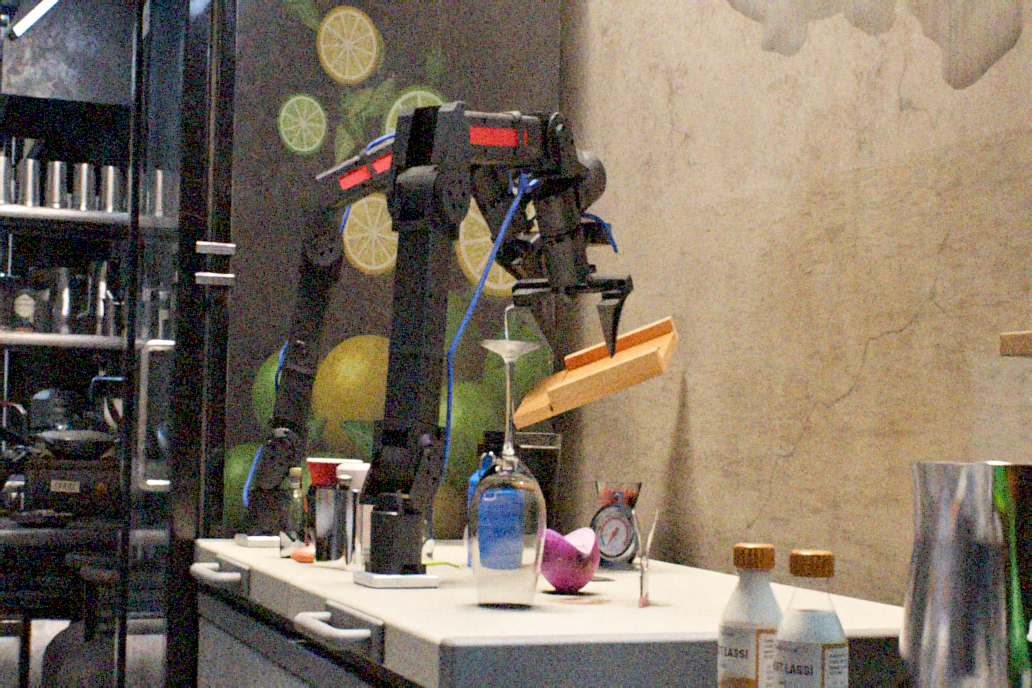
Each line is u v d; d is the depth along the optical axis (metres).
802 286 2.183
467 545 2.171
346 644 1.576
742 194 2.344
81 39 7.075
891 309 1.988
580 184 2.158
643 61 2.667
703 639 1.473
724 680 1.341
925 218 1.930
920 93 1.948
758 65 2.313
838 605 1.803
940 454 1.887
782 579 2.205
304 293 2.436
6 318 5.103
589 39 2.876
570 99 2.947
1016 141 1.779
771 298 2.258
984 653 1.329
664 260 2.571
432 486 1.879
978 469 1.330
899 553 1.956
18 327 4.865
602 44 2.823
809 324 2.163
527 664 1.408
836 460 2.091
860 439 2.042
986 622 1.332
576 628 1.518
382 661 1.571
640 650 1.448
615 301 2.143
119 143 8.119
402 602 1.701
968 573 1.341
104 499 4.505
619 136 2.744
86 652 3.696
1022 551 1.351
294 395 2.429
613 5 2.785
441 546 2.535
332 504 2.091
